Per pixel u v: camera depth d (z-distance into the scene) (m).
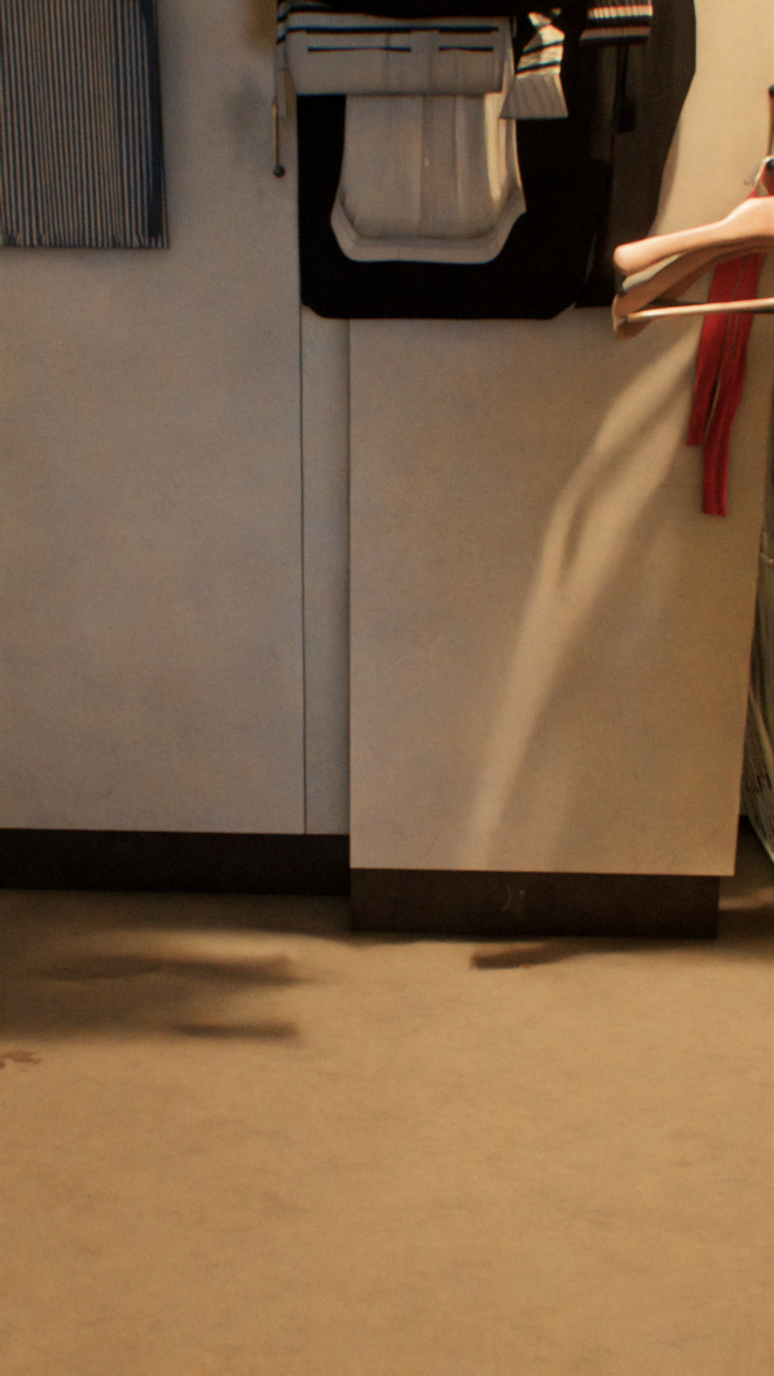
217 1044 1.935
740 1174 1.655
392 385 2.003
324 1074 1.862
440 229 1.810
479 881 2.251
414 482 2.039
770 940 2.262
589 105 1.827
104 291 2.119
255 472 2.184
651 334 1.971
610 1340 1.389
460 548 2.063
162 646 2.265
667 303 1.868
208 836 2.399
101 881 2.429
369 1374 1.343
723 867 2.181
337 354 2.133
